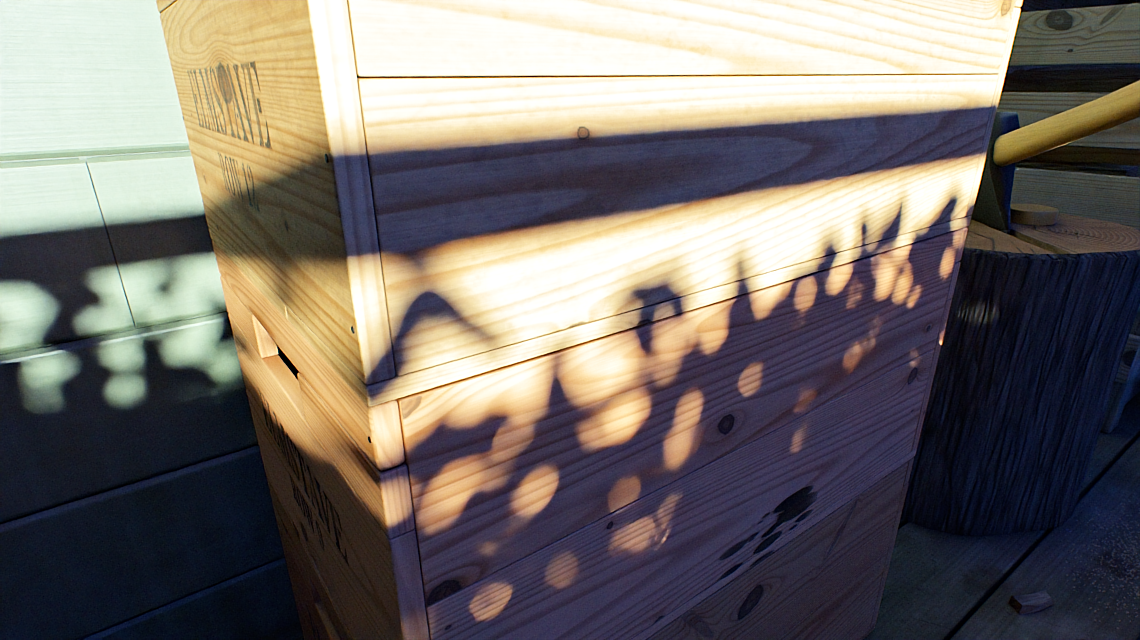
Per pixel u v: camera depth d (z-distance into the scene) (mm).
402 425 245
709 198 311
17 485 513
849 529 549
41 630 555
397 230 219
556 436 297
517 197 244
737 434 392
